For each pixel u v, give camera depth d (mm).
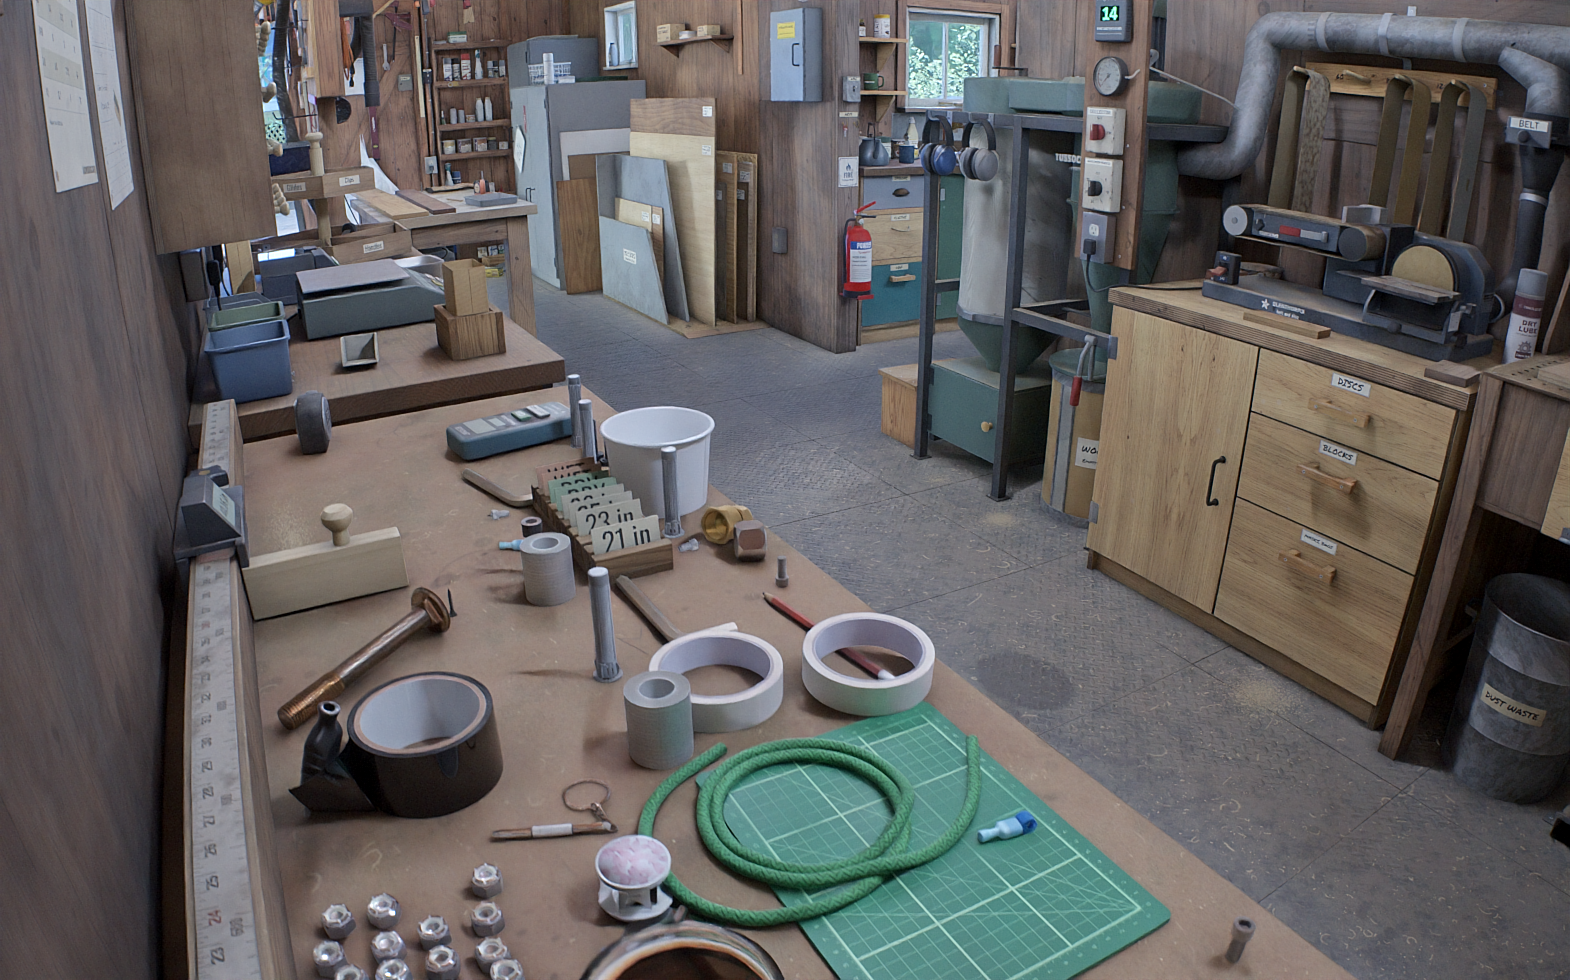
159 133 1087
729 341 5126
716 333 5267
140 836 492
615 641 760
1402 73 2101
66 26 640
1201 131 2461
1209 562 2318
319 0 3694
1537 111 1730
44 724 375
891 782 586
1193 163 2543
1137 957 462
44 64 557
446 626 759
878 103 5183
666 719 603
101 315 704
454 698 631
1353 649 1980
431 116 7086
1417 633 1790
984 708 672
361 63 6774
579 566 878
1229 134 2437
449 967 454
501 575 862
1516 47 1730
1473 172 1974
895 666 724
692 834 561
